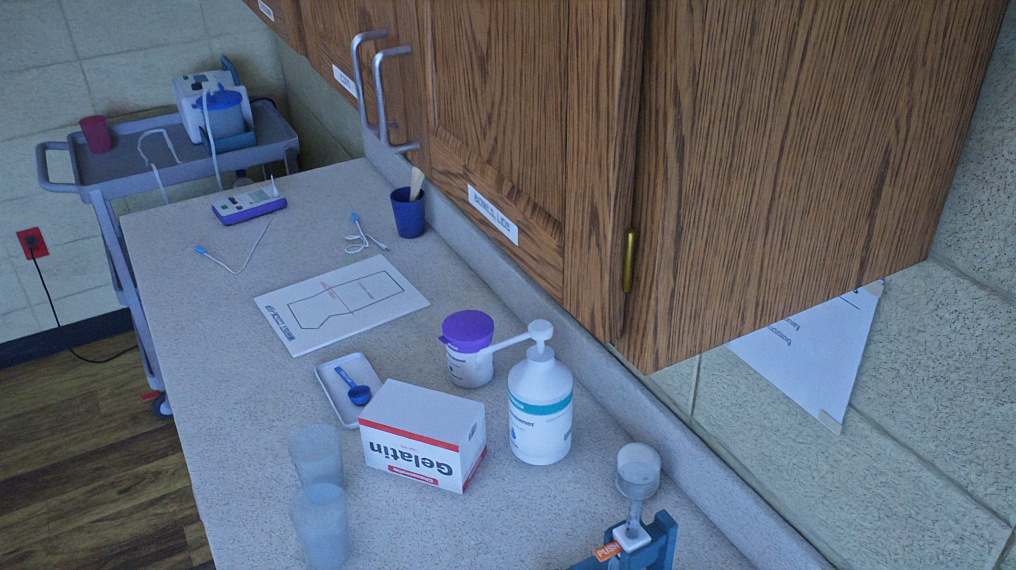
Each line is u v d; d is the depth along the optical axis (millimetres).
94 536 2212
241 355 1418
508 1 558
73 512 2284
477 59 630
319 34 1006
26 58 2409
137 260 1695
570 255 569
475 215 708
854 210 593
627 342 575
